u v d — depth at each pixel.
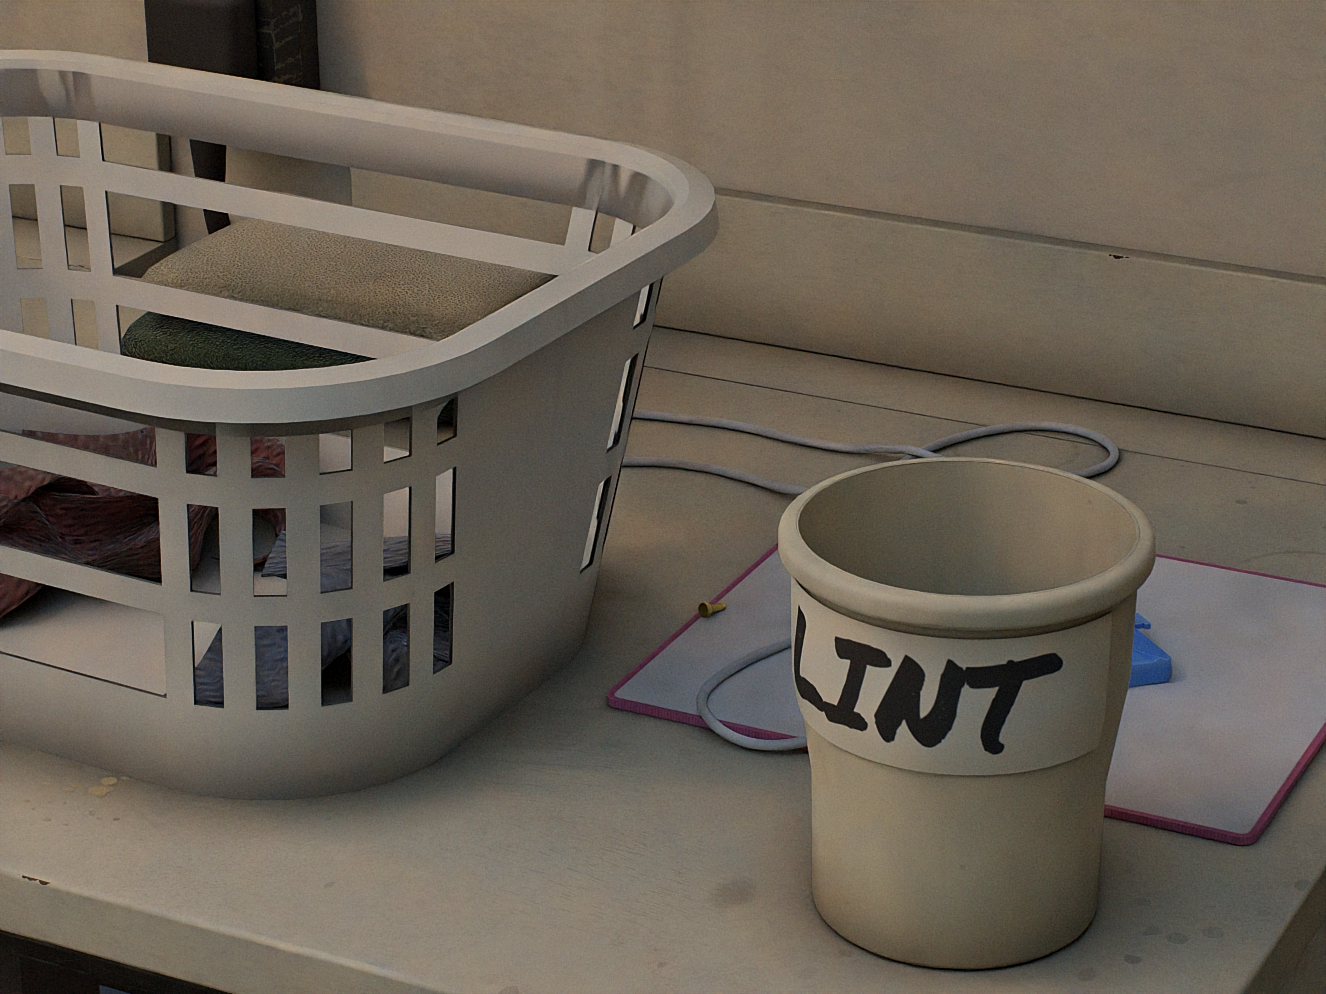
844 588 1.282
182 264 1.928
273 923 1.383
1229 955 1.356
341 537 1.742
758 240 1.982
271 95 1.721
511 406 1.458
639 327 1.547
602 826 1.458
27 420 1.821
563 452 1.520
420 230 1.692
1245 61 1.823
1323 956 1.455
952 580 1.413
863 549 1.395
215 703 1.556
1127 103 1.863
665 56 1.986
